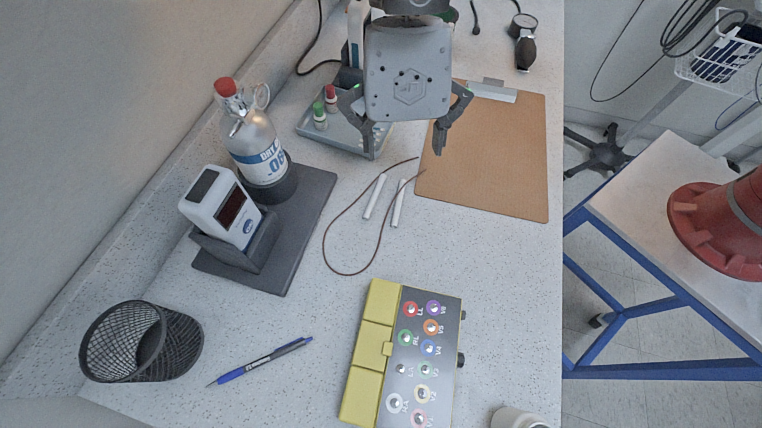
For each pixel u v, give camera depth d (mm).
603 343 1073
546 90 680
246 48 549
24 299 320
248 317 435
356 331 430
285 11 630
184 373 397
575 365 1048
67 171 327
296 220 493
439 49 328
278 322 433
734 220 538
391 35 315
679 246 592
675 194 638
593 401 1163
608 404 1160
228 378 391
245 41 542
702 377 634
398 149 589
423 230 507
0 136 269
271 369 405
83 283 356
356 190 542
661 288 1381
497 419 367
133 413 378
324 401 389
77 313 358
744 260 555
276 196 487
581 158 1731
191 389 392
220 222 343
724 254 571
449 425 354
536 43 762
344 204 528
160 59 395
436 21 322
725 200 553
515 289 464
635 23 1364
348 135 598
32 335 327
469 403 392
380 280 434
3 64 259
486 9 830
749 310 536
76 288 352
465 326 436
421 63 333
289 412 382
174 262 471
